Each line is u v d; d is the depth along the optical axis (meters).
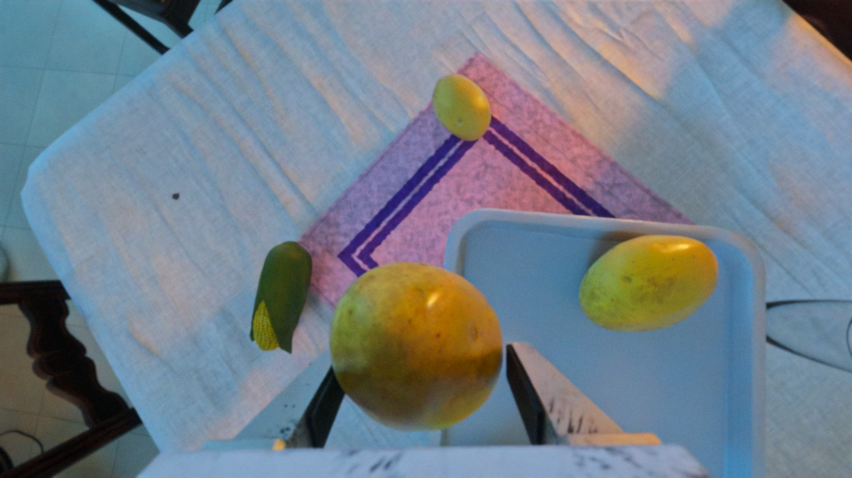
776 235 0.344
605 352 0.224
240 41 0.405
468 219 0.228
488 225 0.234
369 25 0.408
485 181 0.373
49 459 0.491
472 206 0.371
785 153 0.347
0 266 1.235
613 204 0.358
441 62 0.397
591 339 0.225
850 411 0.322
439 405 0.081
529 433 0.083
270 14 0.405
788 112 0.345
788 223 0.344
